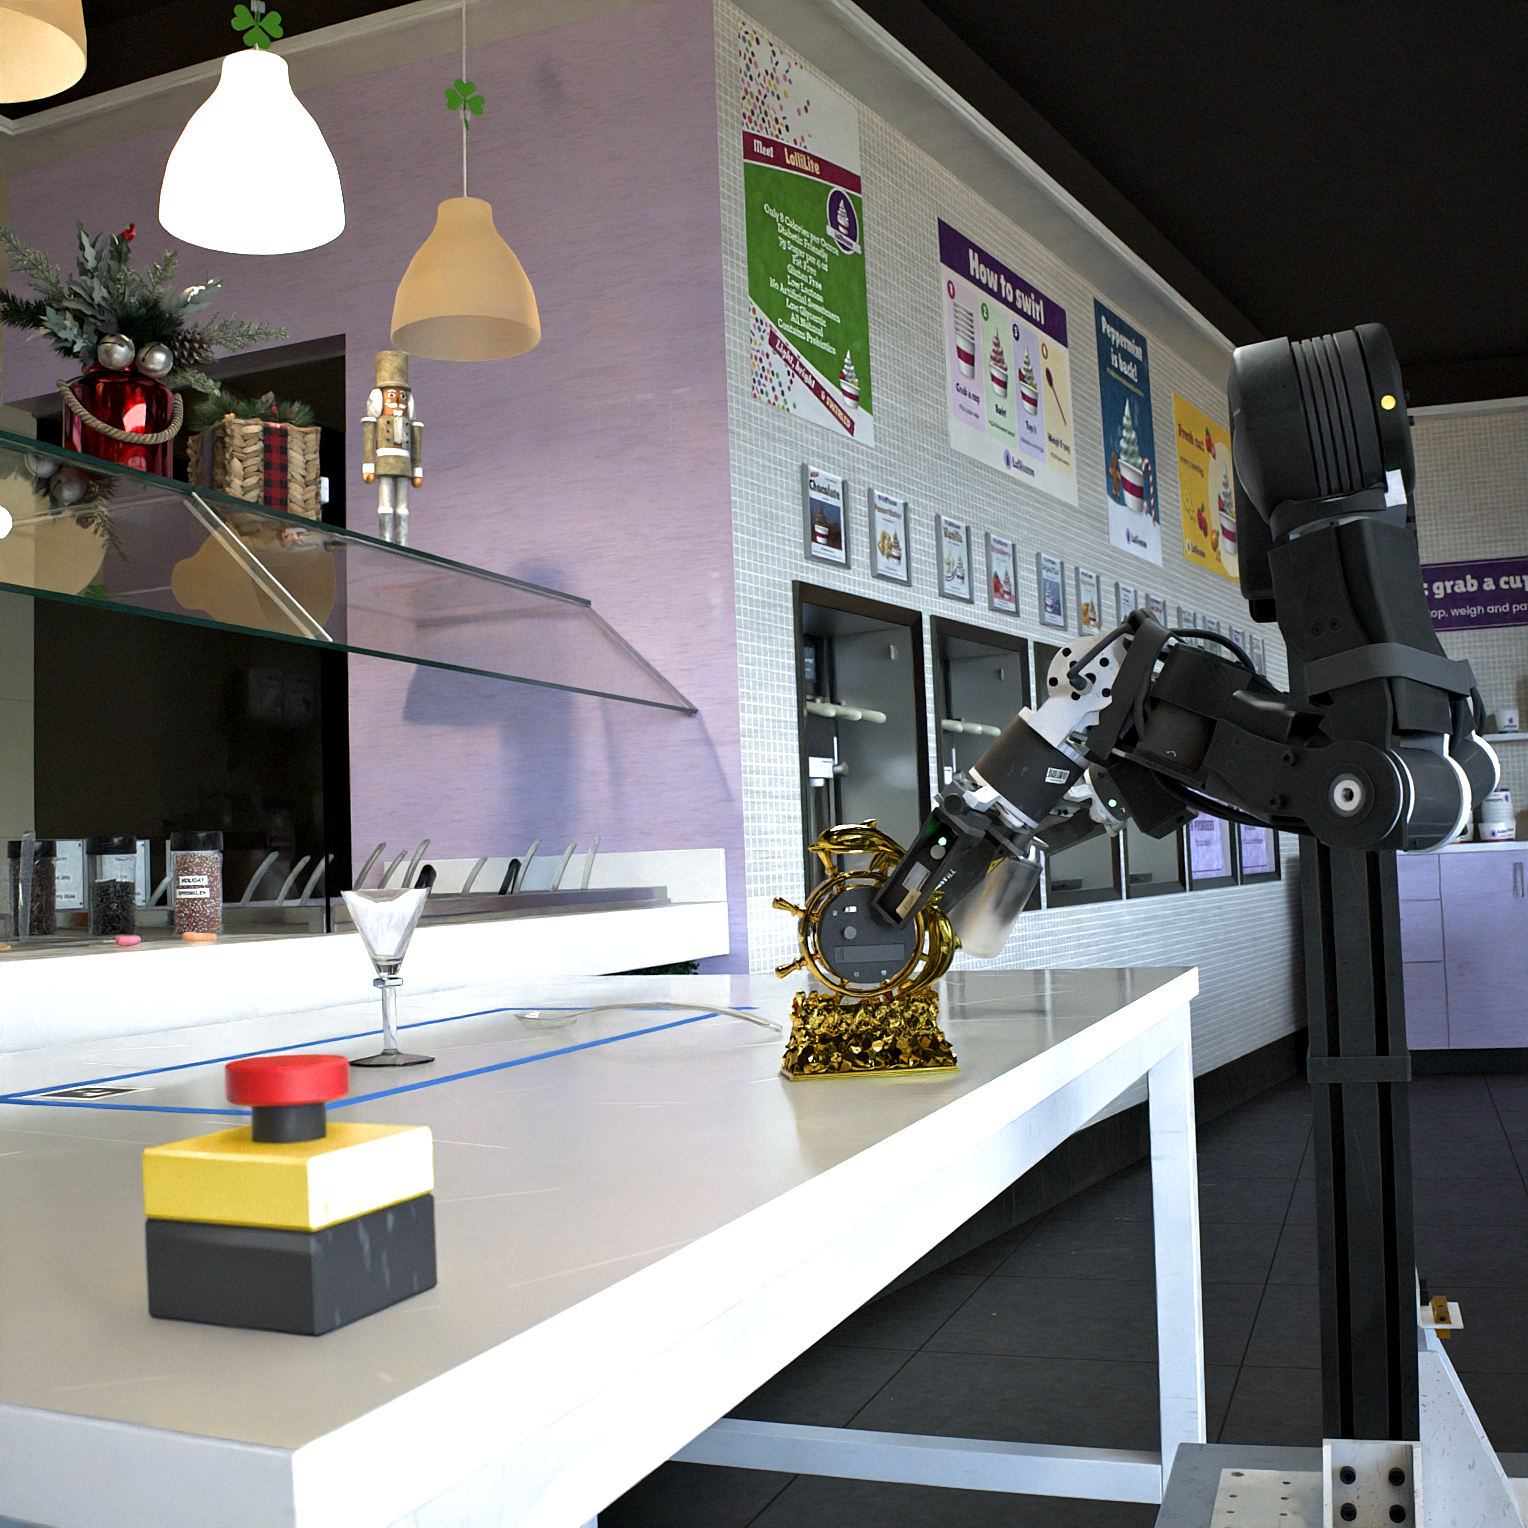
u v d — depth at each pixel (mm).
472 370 3525
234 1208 510
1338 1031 1063
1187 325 5754
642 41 3430
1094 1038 1350
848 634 4034
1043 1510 2334
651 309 3384
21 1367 465
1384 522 917
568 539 3419
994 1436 2661
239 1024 1643
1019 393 4670
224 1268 510
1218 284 5925
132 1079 1189
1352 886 1057
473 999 1892
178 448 5676
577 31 3487
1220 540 6383
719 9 3397
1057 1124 1249
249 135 2416
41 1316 523
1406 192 5075
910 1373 3025
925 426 4114
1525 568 6976
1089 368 5222
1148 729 1011
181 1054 1361
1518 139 4666
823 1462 2038
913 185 4170
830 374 3690
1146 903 5301
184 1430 410
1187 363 6207
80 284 2220
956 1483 1975
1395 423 904
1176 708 998
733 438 3320
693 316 3349
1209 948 5870
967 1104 980
